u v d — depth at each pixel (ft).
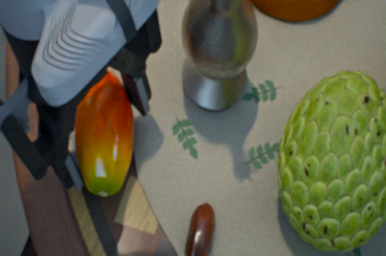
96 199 2.071
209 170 2.118
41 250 2.015
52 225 2.037
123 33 1.513
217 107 2.170
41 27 1.562
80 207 2.060
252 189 2.106
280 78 2.237
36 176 1.856
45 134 1.906
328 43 2.292
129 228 2.047
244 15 1.976
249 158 2.139
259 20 2.305
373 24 2.329
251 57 2.037
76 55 1.464
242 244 2.046
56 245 2.018
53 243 2.019
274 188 2.111
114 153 1.977
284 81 2.234
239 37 1.974
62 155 1.884
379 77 2.262
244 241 2.050
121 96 2.027
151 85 2.201
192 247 1.973
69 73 1.461
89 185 1.995
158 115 2.169
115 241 2.032
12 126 1.719
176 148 2.135
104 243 2.028
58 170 1.933
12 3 1.518
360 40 2.304
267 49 2.270
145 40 1.953
